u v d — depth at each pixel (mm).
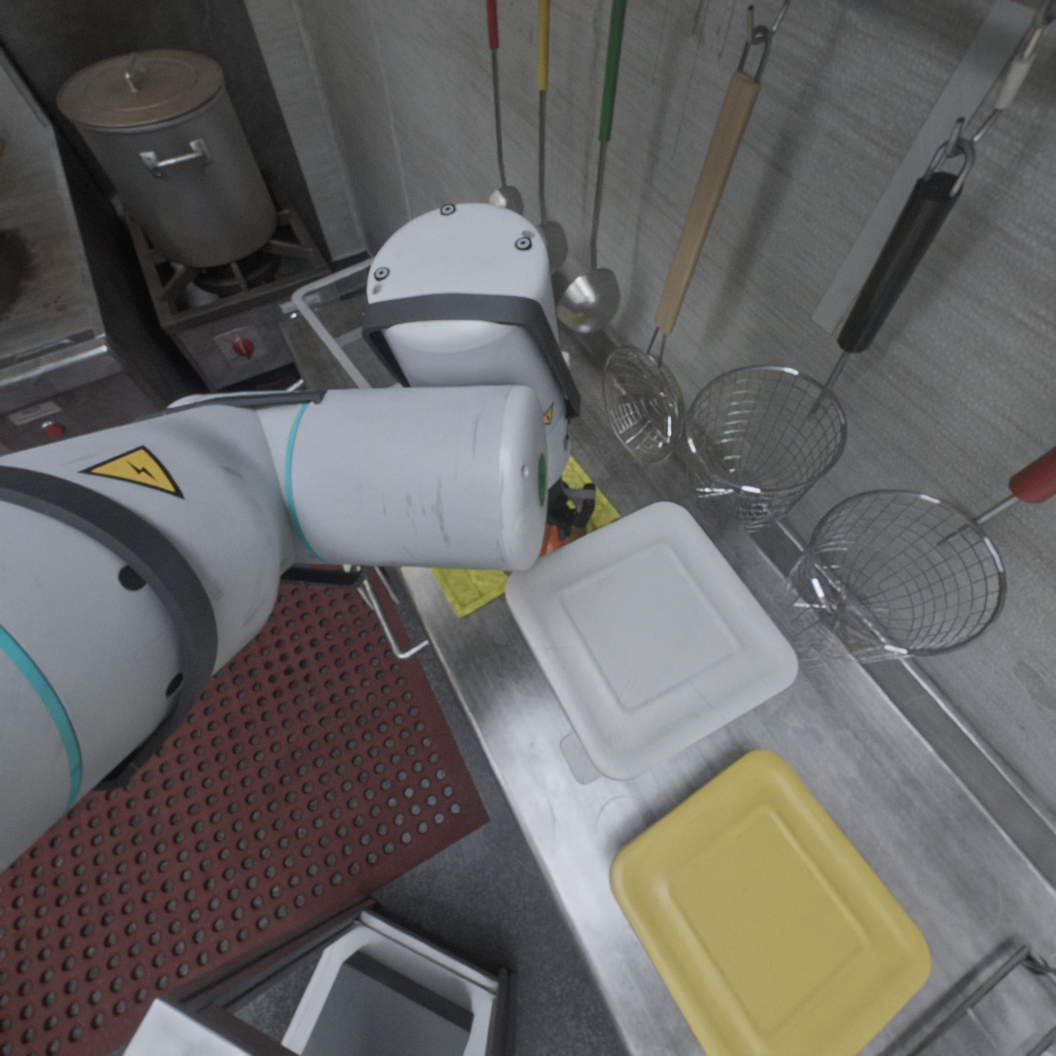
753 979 403
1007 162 328
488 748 577
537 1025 1145
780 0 402
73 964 1185
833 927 418
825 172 428
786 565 660
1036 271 339
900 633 566
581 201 736
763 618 447
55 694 131
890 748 576
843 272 447
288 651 1525
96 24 1363
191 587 168
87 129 1147
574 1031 1141
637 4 517
